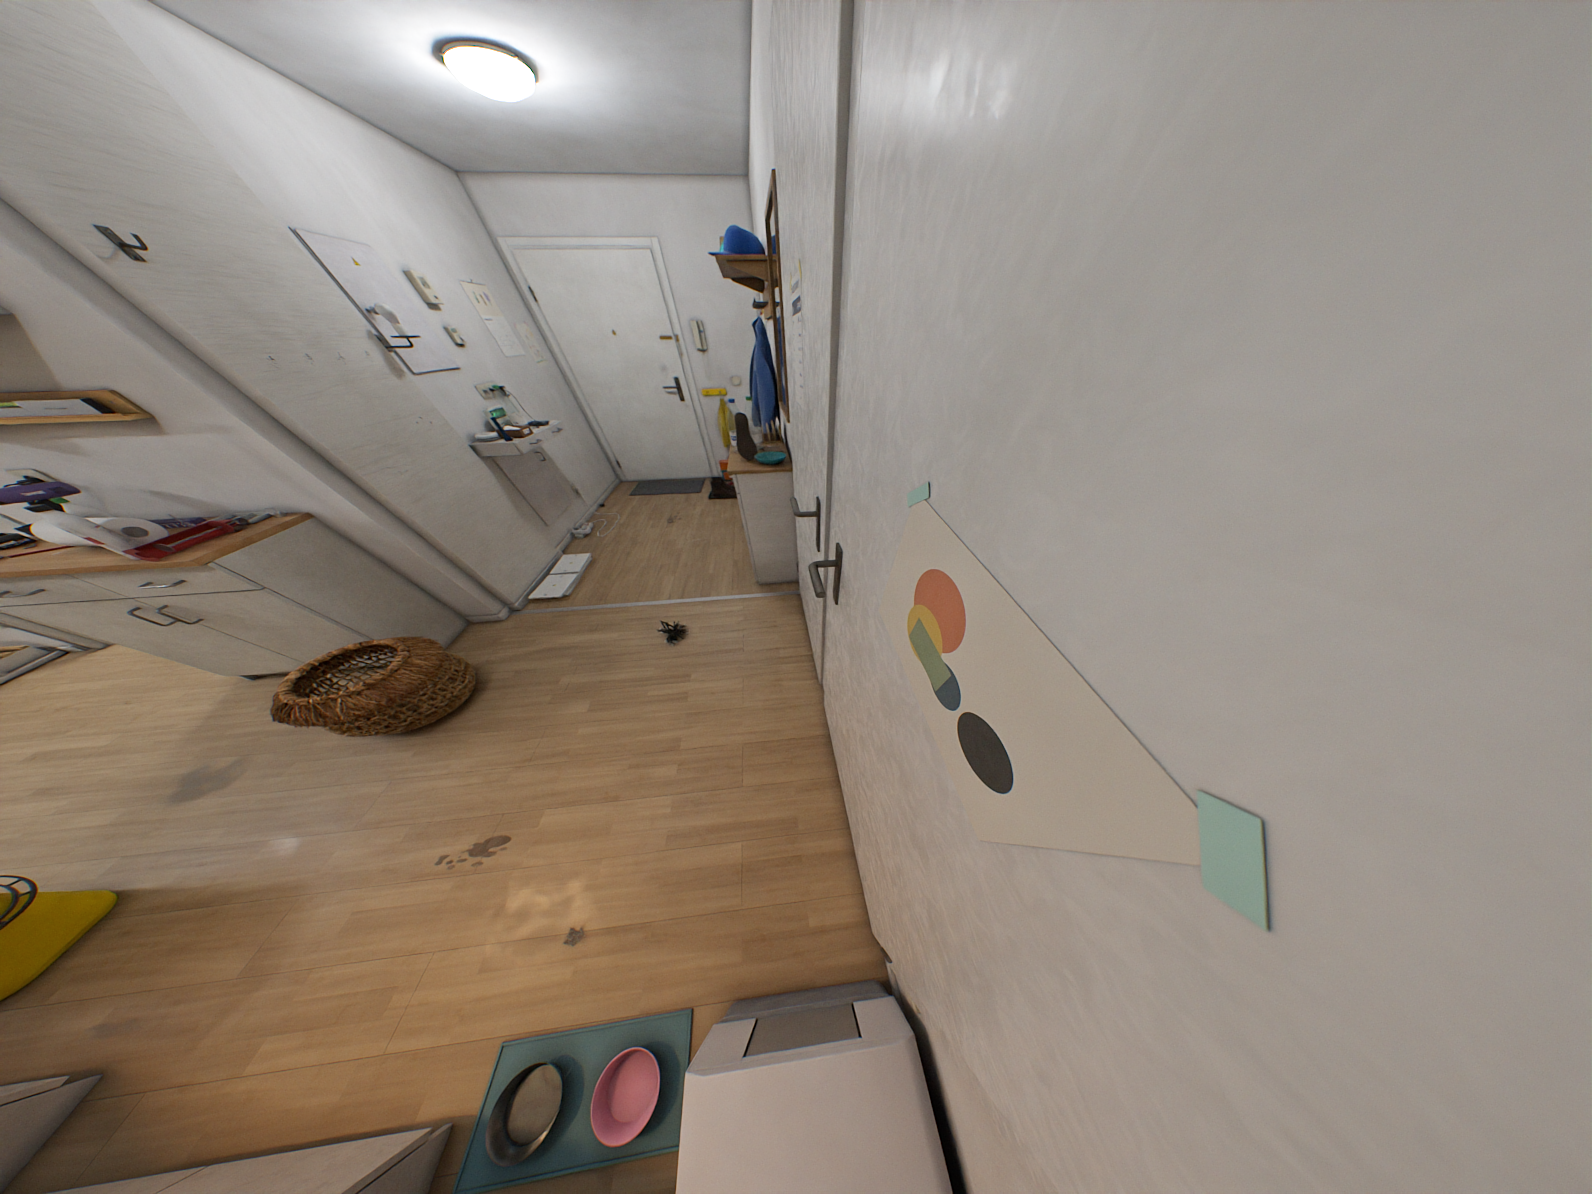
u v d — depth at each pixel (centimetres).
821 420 67.2
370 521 140.7
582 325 270.7
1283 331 8.1
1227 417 9.2
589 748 136.5
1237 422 9.0
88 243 83.8
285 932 95.4
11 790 126.9
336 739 141.2
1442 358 6.3
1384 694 7.4
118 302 89.6
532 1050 78.8
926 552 28.4
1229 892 10.5
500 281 234.6
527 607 208.0
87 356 92.7
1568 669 5.6
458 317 196.0
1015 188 15.0
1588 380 5.2
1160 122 9.8
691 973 88.1
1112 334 11.8
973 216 17.8
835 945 91.8
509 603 201.8
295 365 119.0
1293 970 9.4
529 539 222.0
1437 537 6.5
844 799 118.0
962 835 29.0
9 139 76.1
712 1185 48.4
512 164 200.9
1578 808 5.6
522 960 90.4
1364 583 7.4
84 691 162.6
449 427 175.2
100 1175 67.9
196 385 100.4
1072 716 15.6
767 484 164.2
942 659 28.1
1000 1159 37.3
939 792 32.7
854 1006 73.3
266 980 88.3
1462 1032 7.0
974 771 25.3
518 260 239.3
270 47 117.7
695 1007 83.7
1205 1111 12.2
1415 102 6.2
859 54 31.9
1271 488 8.6
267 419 114.0
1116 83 10.7
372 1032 81.4
